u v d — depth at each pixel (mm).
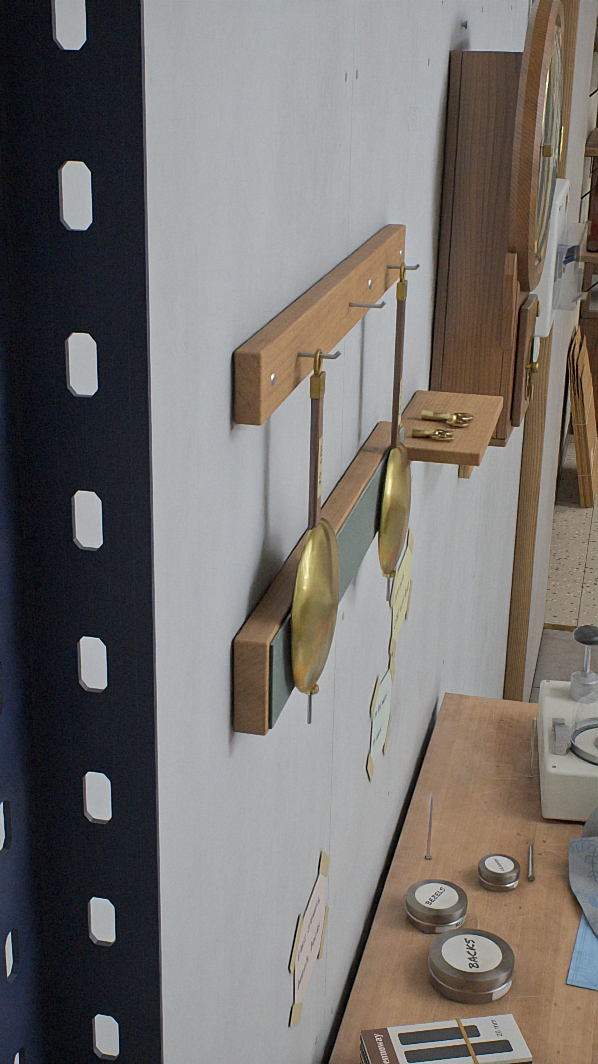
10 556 341
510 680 3583
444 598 2049
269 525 953
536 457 3371
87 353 601
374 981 1475
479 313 1620
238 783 940
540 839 1727
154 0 638
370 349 1260
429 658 1940
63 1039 399
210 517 811
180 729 794
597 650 4274
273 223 884
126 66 302
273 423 936
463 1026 1344
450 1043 1322
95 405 330
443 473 1886
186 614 783
